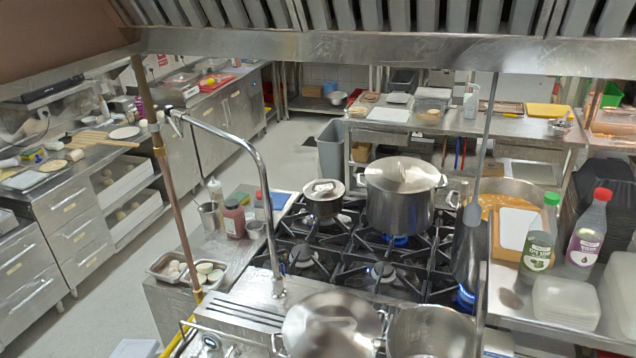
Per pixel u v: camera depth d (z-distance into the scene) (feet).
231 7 3.102
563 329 2.976
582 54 2.608
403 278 5.758
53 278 8.906
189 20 3.339
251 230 6.738
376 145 12.671
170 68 14.769
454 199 11.570
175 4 3.270
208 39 3.441
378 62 3.136
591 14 2.403
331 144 11.972
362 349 4.059
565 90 16.507
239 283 5.985
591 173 3.389
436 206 11.574
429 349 4.601
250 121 16.066
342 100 18.220
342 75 19.326
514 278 3.410
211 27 3.330
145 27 3.543
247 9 3.075
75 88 9.759
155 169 11.835
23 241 8.172
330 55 3.212
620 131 10.217
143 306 9.592
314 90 19.496
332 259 6.390
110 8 3.453
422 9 2.672
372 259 6.124
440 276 5.852
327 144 12.018
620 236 3.348
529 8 2.468
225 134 5.017
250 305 5.183
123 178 10.655
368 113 11.446
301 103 18.880
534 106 11.227
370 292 5.818
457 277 5.568
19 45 2.879
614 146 9.198
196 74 14.794
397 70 17.866
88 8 3.344
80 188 9.242
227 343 5.103
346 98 19.303
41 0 2.981
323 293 4.728
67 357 8.481
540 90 21.098
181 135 5.919
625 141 9.301
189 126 12.577
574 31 2.512
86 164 9.453
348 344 4.094
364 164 11.686
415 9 2.836
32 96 8.890
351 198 7.794
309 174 14.602
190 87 13.218
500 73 23.826
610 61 2.595
